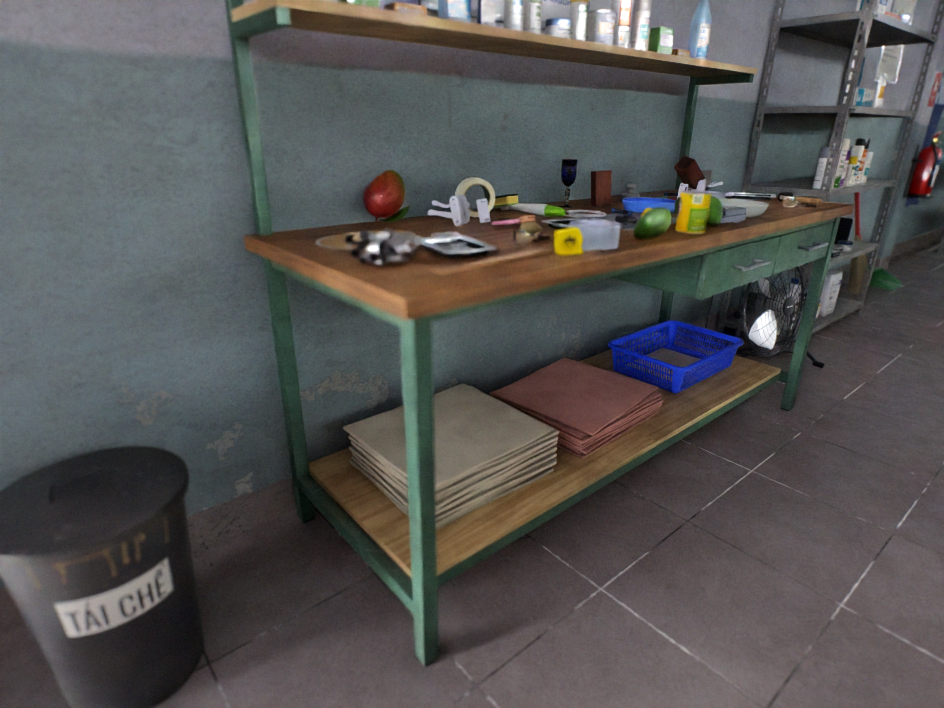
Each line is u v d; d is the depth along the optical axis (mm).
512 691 1184
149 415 1381
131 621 1042
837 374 2747
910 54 4080
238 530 1632
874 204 4543
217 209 1345
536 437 1549
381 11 1161
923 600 1424
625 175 2328
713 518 1718
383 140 1573
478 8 1382
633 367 2234
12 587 968
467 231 1457
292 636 1307
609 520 1705
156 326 1333
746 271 1711
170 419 1417
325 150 1474
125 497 1043
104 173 1181
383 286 944
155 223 1269
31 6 1036
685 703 1162
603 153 2198
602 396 1912
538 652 1272
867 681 1212
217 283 1395
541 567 1519
